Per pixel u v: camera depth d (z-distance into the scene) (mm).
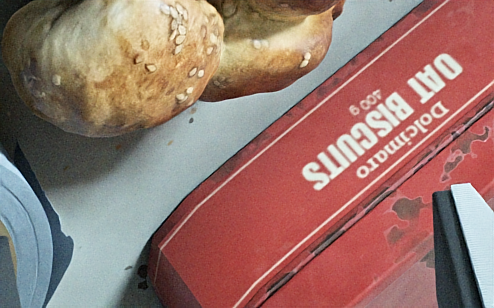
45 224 398
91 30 359
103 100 365
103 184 473
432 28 511
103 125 375
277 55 402
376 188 480
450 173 474
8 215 387
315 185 487
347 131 496
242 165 501
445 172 474
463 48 502
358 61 512
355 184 483
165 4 361
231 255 483
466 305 116
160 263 501
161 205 498
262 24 400
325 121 501
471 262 121
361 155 489
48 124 441
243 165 501
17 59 374
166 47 363
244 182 497
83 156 459
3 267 132
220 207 494
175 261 494
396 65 506
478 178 470
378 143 490
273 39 402
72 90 364
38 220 395
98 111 367
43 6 377
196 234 493
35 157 446
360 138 493
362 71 509
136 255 506
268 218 486
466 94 491
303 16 406
